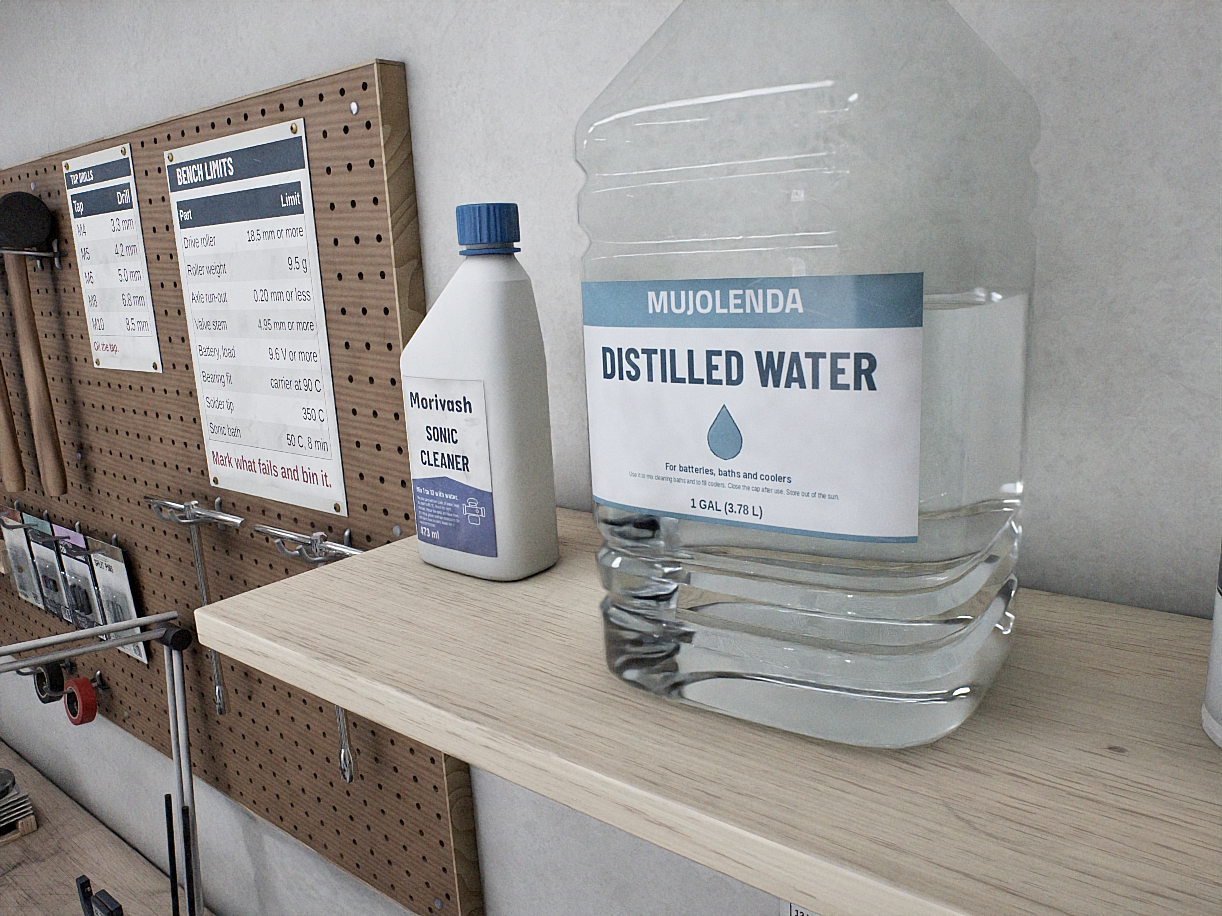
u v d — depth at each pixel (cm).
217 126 74.2
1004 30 39.3
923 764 29.1
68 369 102.8
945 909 22.8
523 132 57.3
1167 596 39.8
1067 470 41.4
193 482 89.1
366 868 83.4
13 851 127.8
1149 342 38.3
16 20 99.5
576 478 60.4
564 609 43.5
